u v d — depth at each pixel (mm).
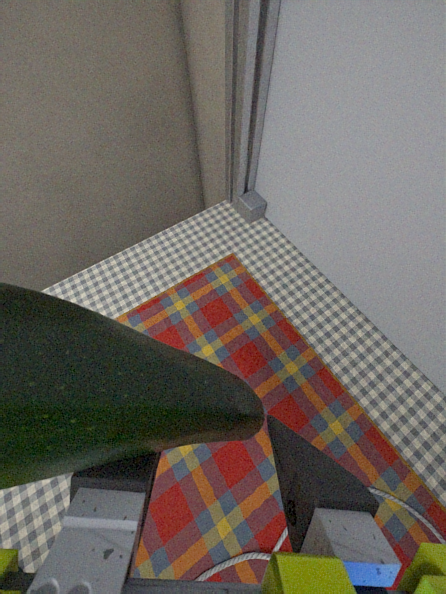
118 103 468
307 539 80
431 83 148
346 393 272
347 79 187
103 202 618
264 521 224
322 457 102
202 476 240
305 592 54
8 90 373
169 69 472
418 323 249
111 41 395
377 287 271
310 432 256
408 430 255
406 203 197
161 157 612
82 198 578
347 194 241
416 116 162
